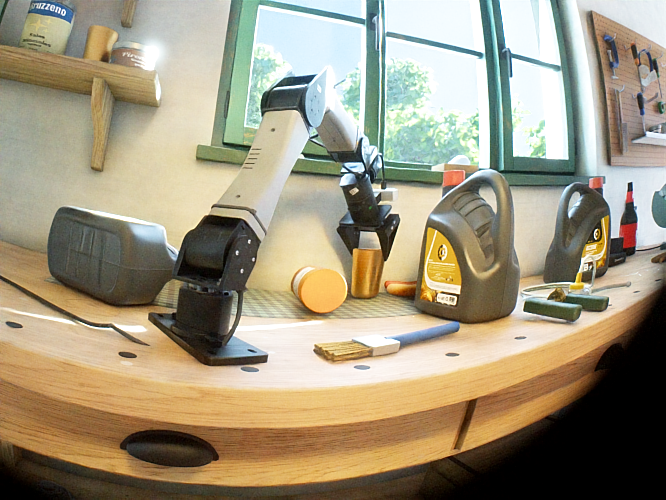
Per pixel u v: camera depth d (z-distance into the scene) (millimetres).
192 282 456
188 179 979
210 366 347
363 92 1224
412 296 846
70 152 957
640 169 1186
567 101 1327
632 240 915
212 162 1000
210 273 466
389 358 388
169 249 650
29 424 286
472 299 524
